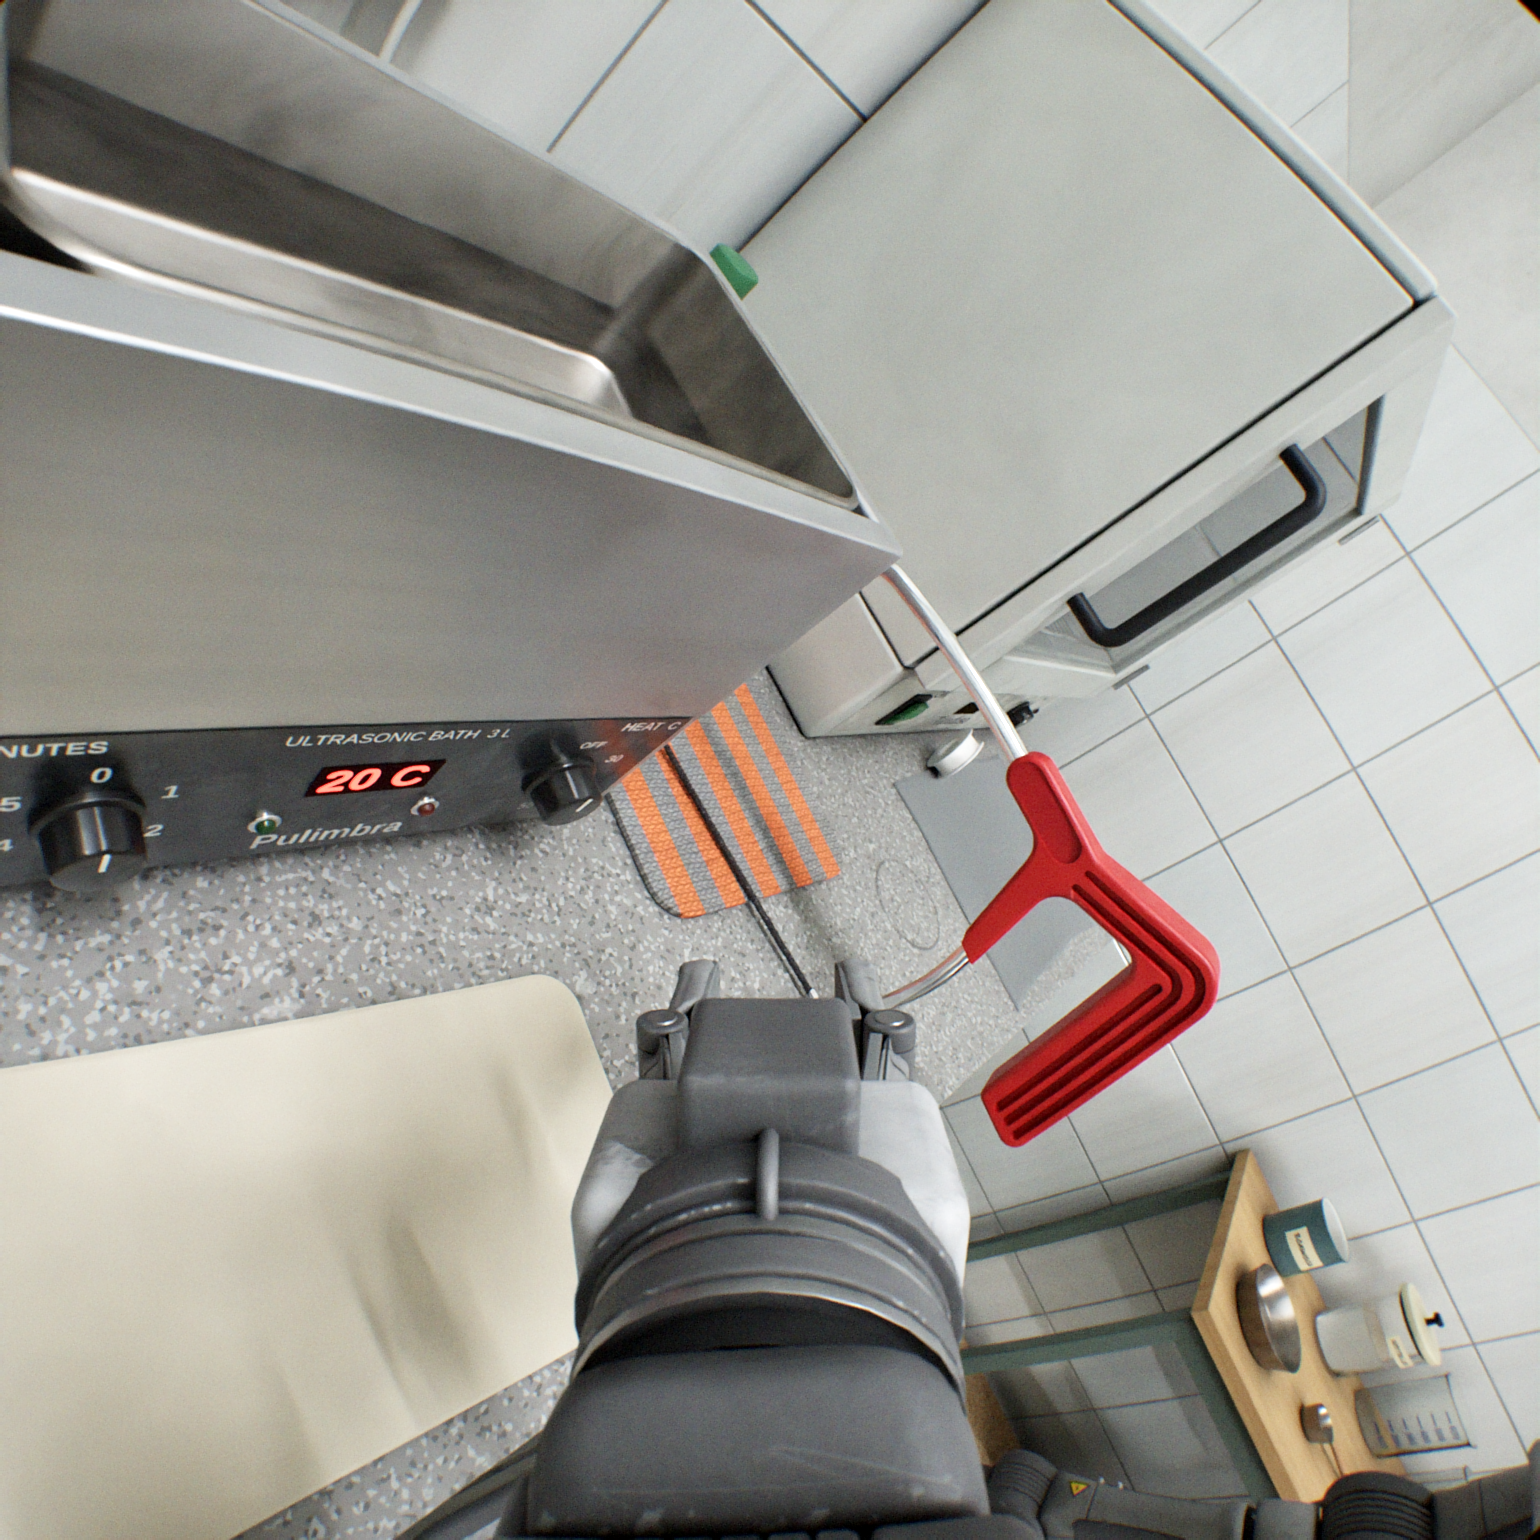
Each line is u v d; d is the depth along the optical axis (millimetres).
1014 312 487
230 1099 234
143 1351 183
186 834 233
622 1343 116
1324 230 380
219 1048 240
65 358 97
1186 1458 1128
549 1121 312
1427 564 912
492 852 362
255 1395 195
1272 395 408
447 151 234
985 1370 923
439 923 325
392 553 172
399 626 197
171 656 164
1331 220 378
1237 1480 1081
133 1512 163
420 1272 247
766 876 485
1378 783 967
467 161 240
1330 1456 789
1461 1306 909
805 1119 140
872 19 465
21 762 165
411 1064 285
